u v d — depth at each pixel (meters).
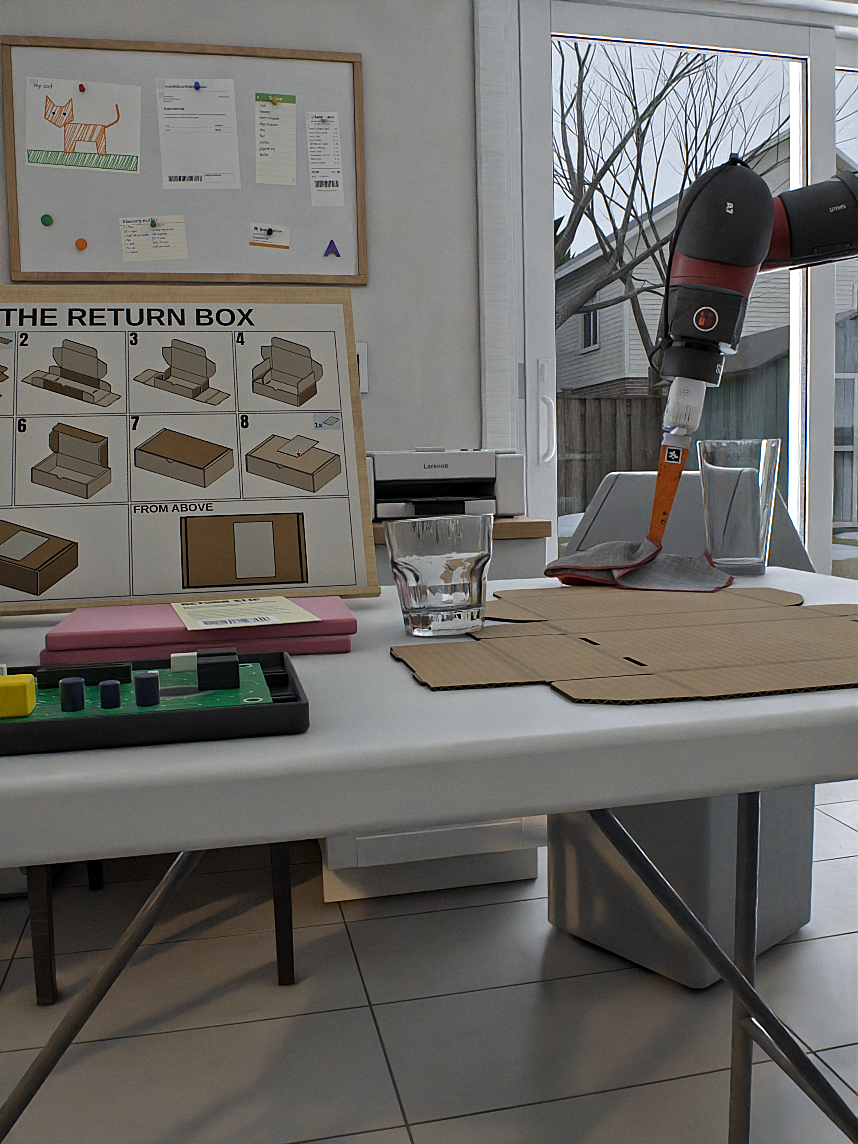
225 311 0.951
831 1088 0.884
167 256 2.142
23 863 0.412
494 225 2.287
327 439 0.933
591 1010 1.537
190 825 0.424
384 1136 1.251
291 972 1.632
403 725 0.485
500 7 2.241
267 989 1.623
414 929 1.829
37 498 0.863
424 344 2.294
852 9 2.480
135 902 1.965
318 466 0.924
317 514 0.910
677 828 1.559
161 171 2.121
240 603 0.763
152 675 0.484
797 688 0.530
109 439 0.891
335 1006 1.567
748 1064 1.148
